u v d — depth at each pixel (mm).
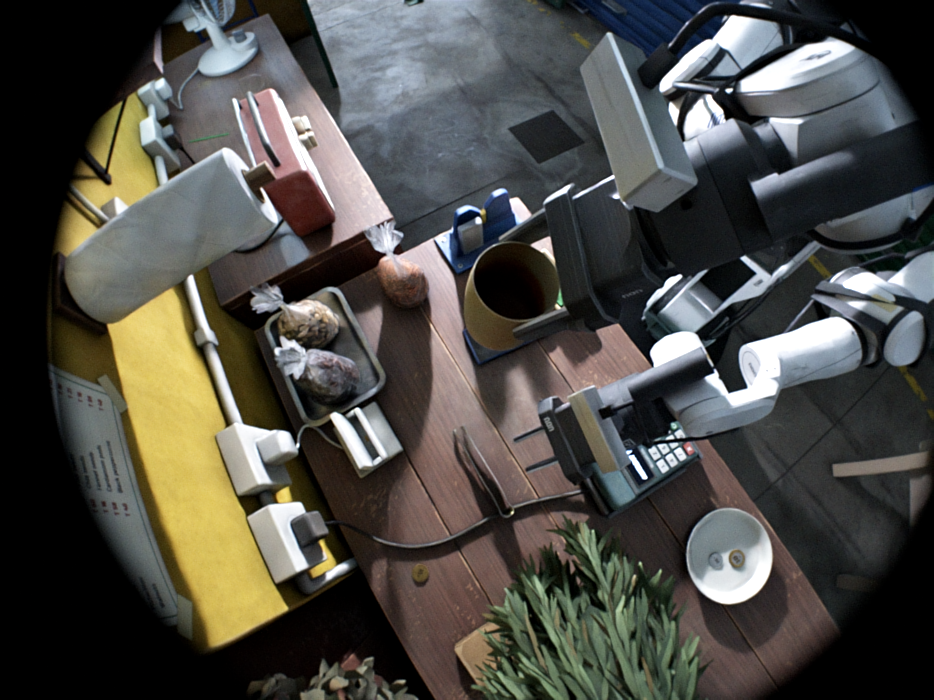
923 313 378
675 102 428
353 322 688
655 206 179
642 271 263
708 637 540
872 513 1428
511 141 2093
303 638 448
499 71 2308
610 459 405
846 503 1447
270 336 675
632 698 148
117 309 320
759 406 427
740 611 553
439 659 528
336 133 809
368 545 584
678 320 1036
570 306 289
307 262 702
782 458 1517
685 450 607
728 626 546
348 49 2388
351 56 2359
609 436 413
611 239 278
